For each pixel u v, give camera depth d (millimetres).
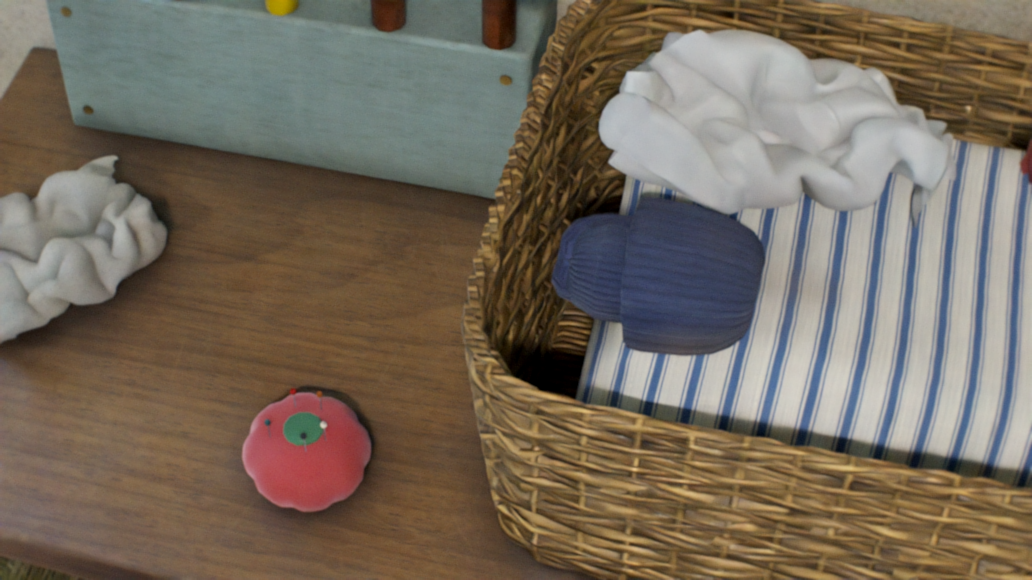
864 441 808
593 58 965
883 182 847
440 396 973
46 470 939
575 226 825
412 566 903
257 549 908
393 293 1021
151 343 997
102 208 1030
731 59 873
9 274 987
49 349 993
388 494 931
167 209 1064
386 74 1005
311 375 982
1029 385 801
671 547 841
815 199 857
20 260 993
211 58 1030
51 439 952
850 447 811
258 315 1010
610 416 759
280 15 992
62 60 1063
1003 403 796
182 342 997
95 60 1055
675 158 849
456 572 900
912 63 944
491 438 823
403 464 944
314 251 1042
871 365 807
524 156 861
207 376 982
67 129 1110
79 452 947
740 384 808
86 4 1019
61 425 959
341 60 1005
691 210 811
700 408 816
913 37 930
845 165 846
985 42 920
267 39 1006
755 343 813
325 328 1004
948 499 738
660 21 961
